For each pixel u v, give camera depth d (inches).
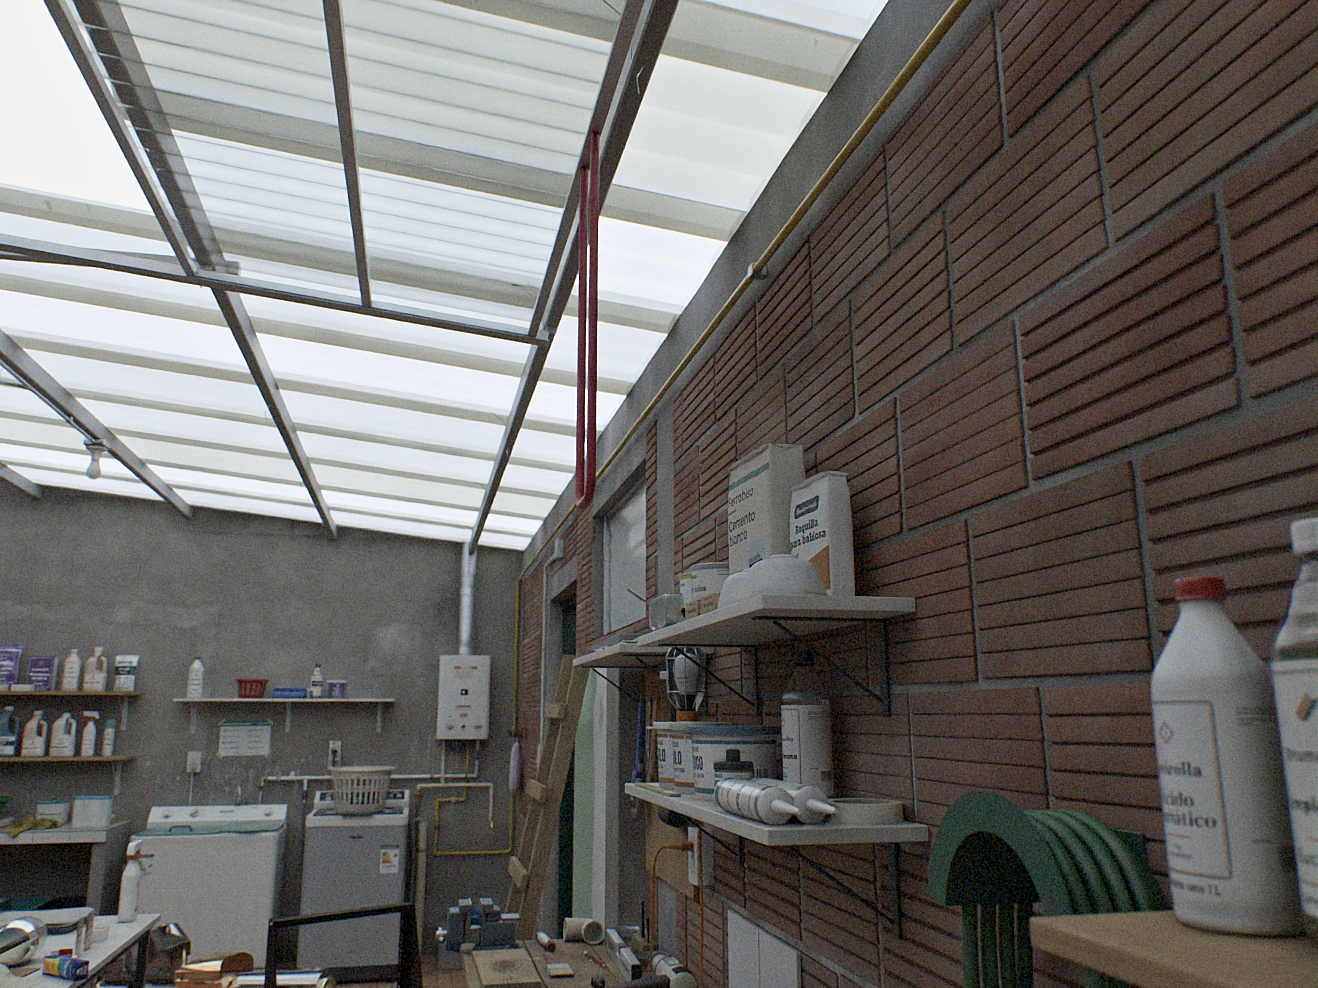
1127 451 39.56
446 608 269.03
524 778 243.74
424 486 209.38
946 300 53.71
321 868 225.37
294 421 171.09
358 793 249.26
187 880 223.35
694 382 104.20
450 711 257.44
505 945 103.71
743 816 57.46
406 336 128.29
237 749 250.76
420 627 266.52
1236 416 34.30
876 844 59.20
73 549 252.25
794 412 75.62
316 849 225.96
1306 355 31.44
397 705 261.22
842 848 63.33
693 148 81.32
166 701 249.68
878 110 60.58
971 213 51.61
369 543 268.19
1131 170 39.86
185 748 248.40
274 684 255.82
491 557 274.35
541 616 225.07
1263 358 33.23
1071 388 43.10
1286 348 32.35
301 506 244.01
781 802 51.98
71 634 248.21
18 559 249.09
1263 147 33.71
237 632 256.48
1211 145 35.74
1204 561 35.32
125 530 255.83
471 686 259.84
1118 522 39.65
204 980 167.64
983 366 49.79
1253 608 32.98
